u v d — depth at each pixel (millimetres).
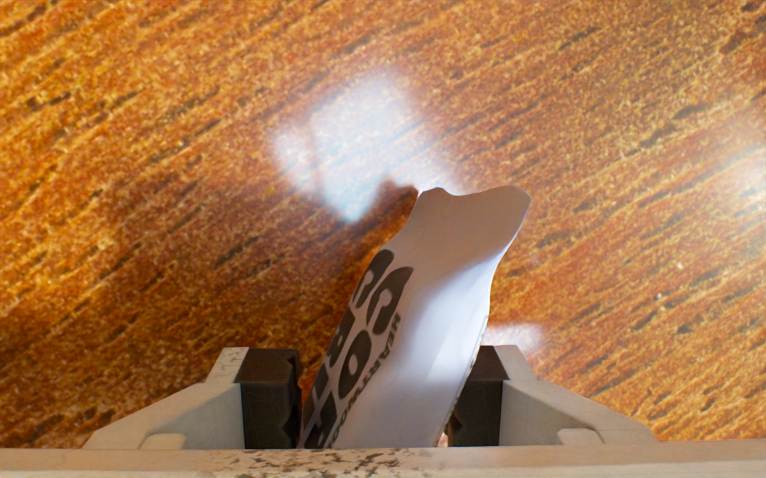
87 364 131
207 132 130
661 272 153
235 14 128
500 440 101
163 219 130
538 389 94
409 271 101
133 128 127
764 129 153
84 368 131
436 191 126
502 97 140
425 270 96
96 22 123
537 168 144
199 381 136
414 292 91
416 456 64
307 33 131
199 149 130
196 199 131
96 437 79
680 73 147
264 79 130
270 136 132
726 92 150
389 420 89
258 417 99
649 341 155
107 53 124
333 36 132
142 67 126
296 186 134
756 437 165
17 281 127
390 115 136
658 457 62
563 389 94
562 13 140
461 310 88
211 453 64
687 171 151
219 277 134
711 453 63
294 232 136
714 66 148
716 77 149
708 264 155
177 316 133
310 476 59
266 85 131
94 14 123
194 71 128
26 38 121
